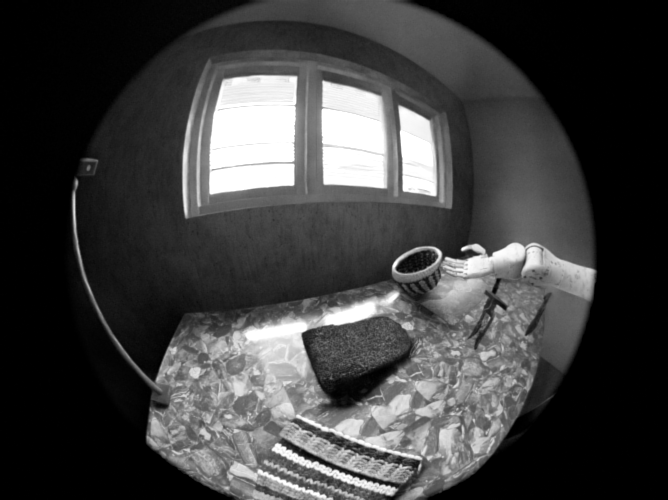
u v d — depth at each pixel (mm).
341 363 282
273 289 773
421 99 773
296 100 607
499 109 522
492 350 246
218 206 621
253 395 224
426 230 1067
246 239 656
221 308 692
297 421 165
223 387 222
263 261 714
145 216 411
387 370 293
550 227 462
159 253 490
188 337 331
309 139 675
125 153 225
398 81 622
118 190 272
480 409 116
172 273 543
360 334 390
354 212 810
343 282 916
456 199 1141
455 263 462
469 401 150
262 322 454
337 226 799
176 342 295
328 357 297
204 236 576
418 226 1020
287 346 372
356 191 902
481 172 1096
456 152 997
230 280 676
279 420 179
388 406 205
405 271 639
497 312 377
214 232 590
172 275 545
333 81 626
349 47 430
